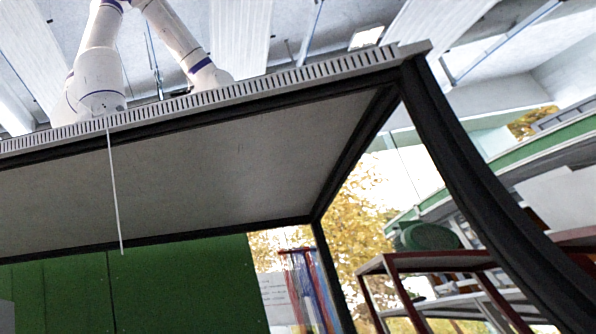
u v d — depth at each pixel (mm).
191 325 2426
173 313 2478
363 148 1378
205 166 1545
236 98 1116
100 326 2599
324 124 1306
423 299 5011
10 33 7849
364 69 1034
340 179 1634
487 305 3757
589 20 10540
